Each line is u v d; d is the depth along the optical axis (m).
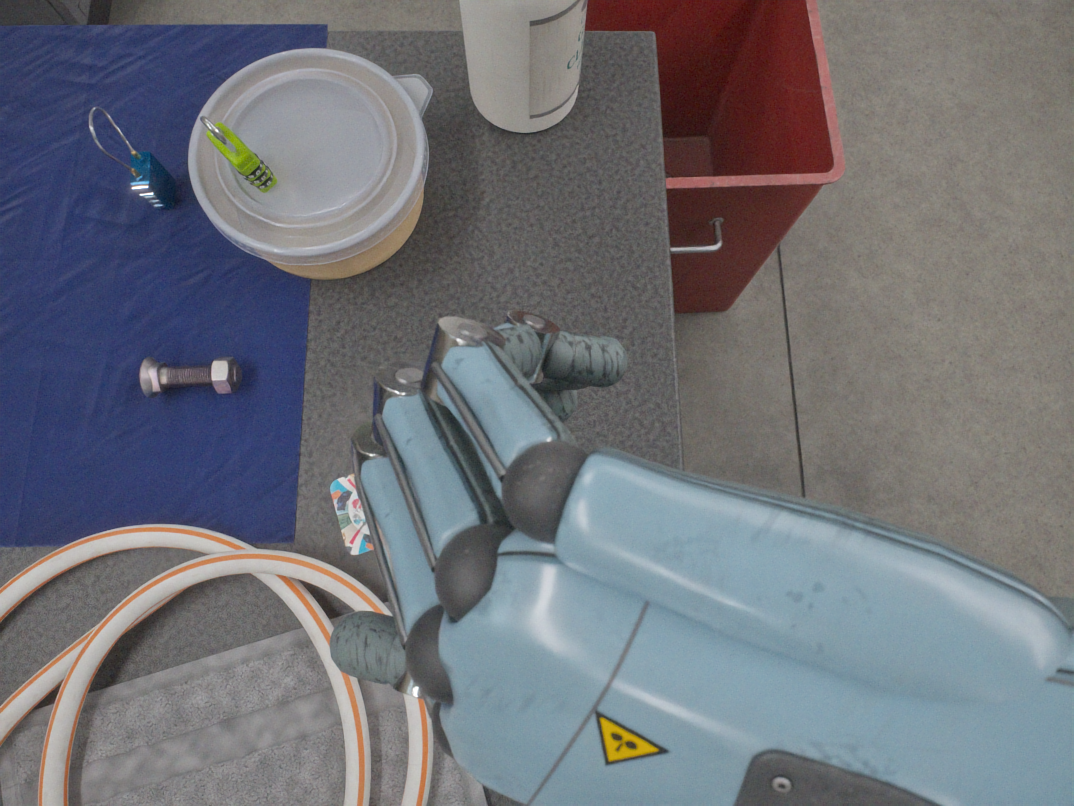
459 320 0.150
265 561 0.414
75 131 0.506
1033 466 1.392
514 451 0.112
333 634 0.185
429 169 0.507
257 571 0.415
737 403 1.406
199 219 0.493
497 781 0.131
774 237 1.122
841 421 1.403
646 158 0.514
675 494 0.103
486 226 0.498
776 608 0.097
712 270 1.237
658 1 1.159
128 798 0.403
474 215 0.500
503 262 0.492
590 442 0.464
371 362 0.473
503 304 0.485
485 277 0.489
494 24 0.415
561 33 0.427
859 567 0.097
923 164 1.546
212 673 0.420
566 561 0.107
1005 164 1.552
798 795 0.101
